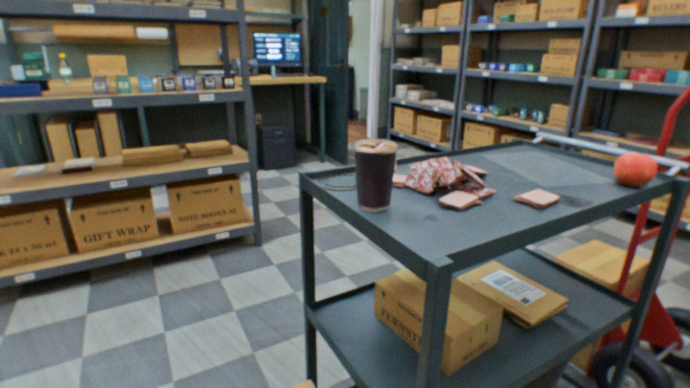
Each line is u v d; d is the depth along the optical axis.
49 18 1.922
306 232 0.960
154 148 2.266
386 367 0.850
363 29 6.141
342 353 0.864
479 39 4.220
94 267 1.965
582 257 1.532
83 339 1.623
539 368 0.840
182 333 1.671
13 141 2.785
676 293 1.993
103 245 2.019
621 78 2.704
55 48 3.316
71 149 3.060
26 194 1.727
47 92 1.880
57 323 1.713
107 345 1.593
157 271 2.128
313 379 1.130
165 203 3.049
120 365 1.494
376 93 5.100
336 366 1.511
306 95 4.611
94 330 1.676
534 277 1.196
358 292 1.109
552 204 0.792
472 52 4.048
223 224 2.306
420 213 0.739
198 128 4.119
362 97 6.122
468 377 0.826
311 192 0.868
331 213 2.912
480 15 4.156
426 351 0.577
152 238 2.132
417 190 0.851
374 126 5.247
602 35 3.140
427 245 0.619
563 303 1.040
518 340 0.934
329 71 4.055
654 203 2.653
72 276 2.065
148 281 2.035
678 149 2.557
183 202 2.158
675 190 0.909
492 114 3.829
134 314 1.783
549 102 3.637
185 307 1.838
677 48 2.724
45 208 1.879
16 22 3.137
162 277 2.073
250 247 2.401
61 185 1.788
